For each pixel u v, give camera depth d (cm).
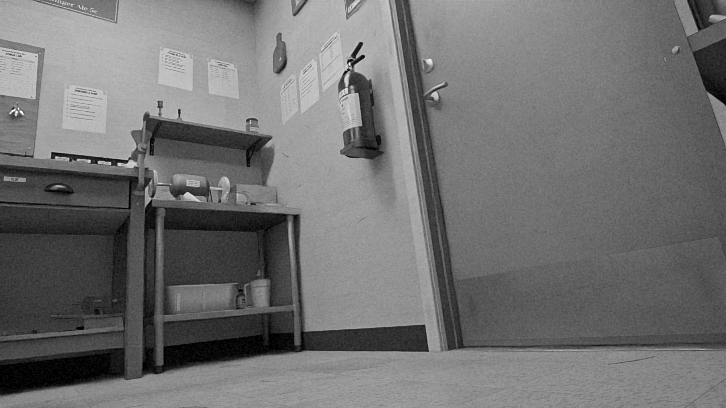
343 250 211.4
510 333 142.0
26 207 166.3
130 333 176.4
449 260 165.2
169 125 247.4
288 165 266.1
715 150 62.7
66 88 238.3
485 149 155.4
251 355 237.9
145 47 272.5
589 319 121.7
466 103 164.0
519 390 77.9
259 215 240.1
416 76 184.3
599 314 119.6
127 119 254.0
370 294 191.9
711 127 63.3
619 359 96.8
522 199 141.9
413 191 171.9
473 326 154.3
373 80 200.9
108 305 204.3
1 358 156.5
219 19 311.7
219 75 299.2
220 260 264.7
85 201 177.5
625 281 114.7
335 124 225.2
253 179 293.3
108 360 215.1
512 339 141.3
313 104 245.7
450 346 154.9
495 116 152.8
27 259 207.4
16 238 207.0
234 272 267.9
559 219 131.1
